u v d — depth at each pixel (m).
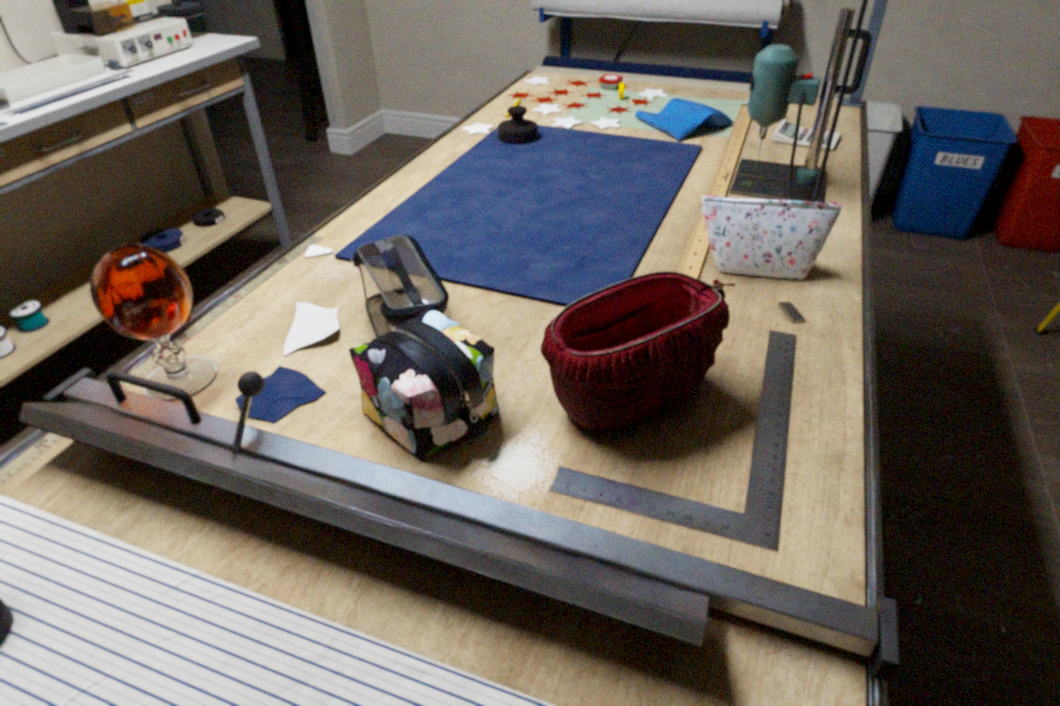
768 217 1.095
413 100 4.082
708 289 0.877
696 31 3.310
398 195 1.425
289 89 5.032
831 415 0.868
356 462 0.766
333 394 0.918
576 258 1.186
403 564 0.701
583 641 0.631
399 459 0.820
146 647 0.628
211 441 0.804
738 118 1.744
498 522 0.695
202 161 2.879
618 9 3.056
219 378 0.950
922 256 2.919
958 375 2.283
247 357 0.987
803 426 0.853
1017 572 1.678
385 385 0.782
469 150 1.602
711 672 0.606
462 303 1.091
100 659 0.619
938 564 1.700
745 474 0.791
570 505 0.759
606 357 0.750
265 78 5.276
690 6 2.941
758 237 1.106
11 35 2.175
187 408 0.805
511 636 0.636
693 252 1.196
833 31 3.105
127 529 0.743
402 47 3.913
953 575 1.675
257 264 2.963
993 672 1.481
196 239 2.626
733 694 0.590
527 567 0.606
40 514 0.755
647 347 0.764
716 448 0.825
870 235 1.247
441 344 0.812
